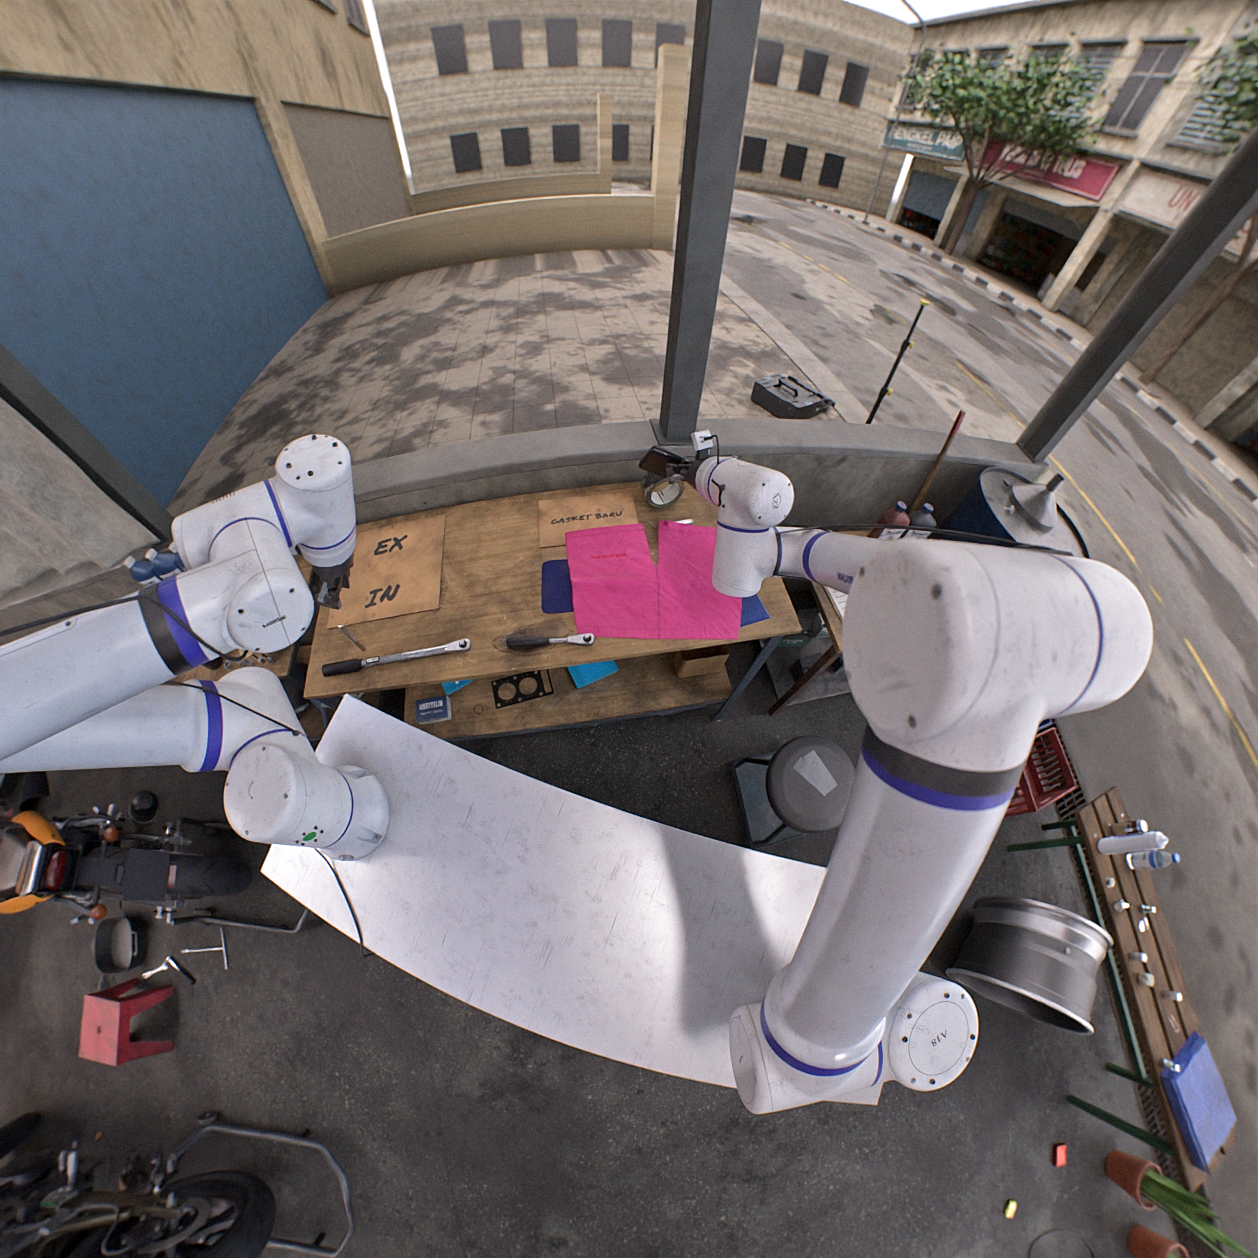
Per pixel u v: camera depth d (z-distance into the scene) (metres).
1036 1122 0.777
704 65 0.368
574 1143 0.905
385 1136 0.856
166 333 2.107
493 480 1.150
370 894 0.663
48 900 0.640
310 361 3.480
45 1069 0.674
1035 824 1.414
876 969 0.268
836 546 0.610
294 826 0.496
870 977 0.272
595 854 0.727
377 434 2.645
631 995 0.602
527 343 3.299
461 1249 0.666
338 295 4.804
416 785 0.774
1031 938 0.866
